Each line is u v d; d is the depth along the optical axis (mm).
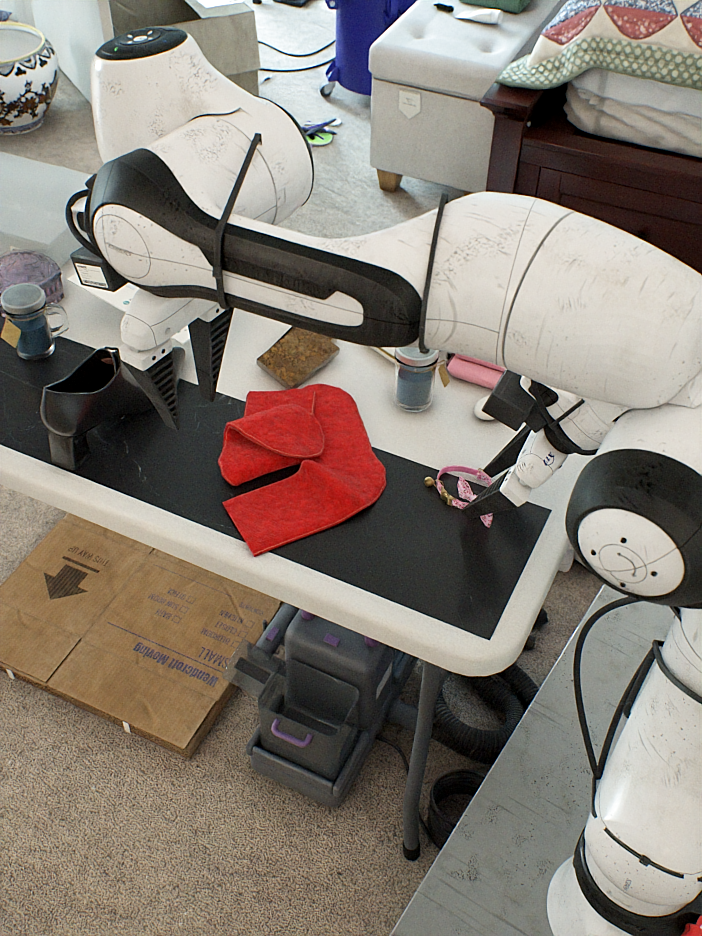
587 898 1016
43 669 1897
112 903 1649
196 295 711
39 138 3371
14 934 1614
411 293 638
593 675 1326
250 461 1271
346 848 1717
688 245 2551
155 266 699
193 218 672
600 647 1357
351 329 665
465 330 654
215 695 1863
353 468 1290
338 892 1666
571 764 1238
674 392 630
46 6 3566
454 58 2791
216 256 668
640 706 813
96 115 775
